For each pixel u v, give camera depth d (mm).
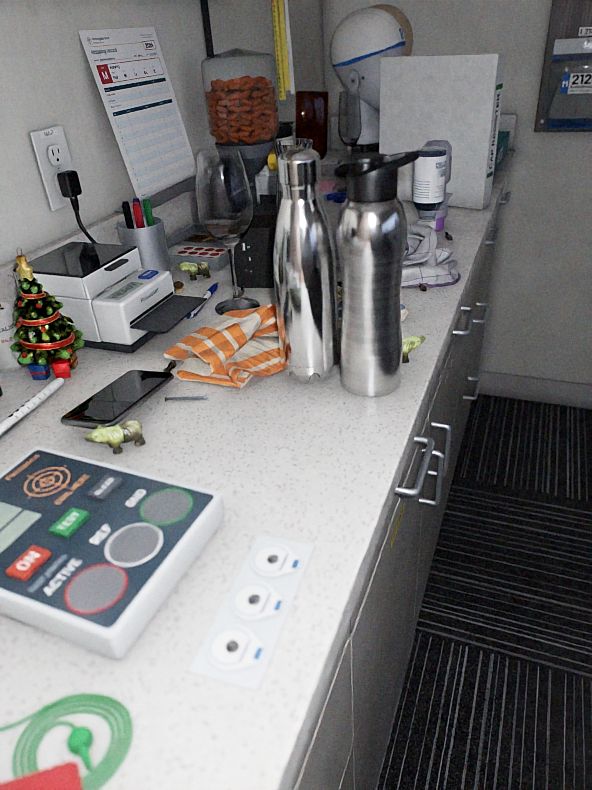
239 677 393
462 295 921
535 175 1845
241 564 476
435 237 1011
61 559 449
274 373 735
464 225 1200
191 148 1259
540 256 1965
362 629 692
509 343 2162
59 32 885
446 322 828
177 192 1131
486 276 1850
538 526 1700
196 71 1234
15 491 521
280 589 452
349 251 593
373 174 554
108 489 510
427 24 1740
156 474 580
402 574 968
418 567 1193
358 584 473
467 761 1178
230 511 529
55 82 892
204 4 1216
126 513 488
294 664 399
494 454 1988
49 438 644
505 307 2098
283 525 511
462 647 1390
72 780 325
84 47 930
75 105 936
